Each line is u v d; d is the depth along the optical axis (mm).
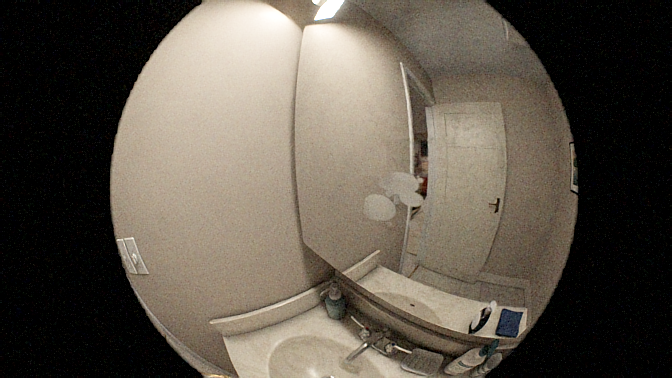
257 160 313
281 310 347
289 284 400
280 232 373
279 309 343
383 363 189
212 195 245
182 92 132
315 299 441
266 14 180
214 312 207
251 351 177
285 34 262
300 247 420
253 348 193
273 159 341
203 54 125
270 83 292
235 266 284
